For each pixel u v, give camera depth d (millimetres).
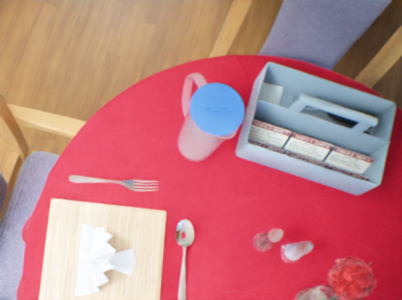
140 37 2141
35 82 2071
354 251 1231
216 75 1296
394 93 2171
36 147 2019
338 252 1228
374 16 1340
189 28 2165
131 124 1255
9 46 2094
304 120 1211
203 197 1232
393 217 1255
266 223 1230
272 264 1212
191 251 1205
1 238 1468
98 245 1156
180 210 1222
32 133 2029
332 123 1189
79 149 1234
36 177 1496
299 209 1242
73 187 1215
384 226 1249
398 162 1284
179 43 2148
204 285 1191
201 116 1064
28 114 1385
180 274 1192
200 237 1212
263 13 2202
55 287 1155
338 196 1256
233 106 1073
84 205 1196
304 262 1218
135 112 1262
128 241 1187
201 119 1063
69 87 2077
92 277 1152
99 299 1157
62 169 1221
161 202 1223
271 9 2209
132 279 1170
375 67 1476
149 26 2154
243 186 1244
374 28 2225
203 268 1199
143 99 1270
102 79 2093
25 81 2069
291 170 1235
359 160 1238
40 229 1190
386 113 1253
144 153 1243
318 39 1421
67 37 2119
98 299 1156
